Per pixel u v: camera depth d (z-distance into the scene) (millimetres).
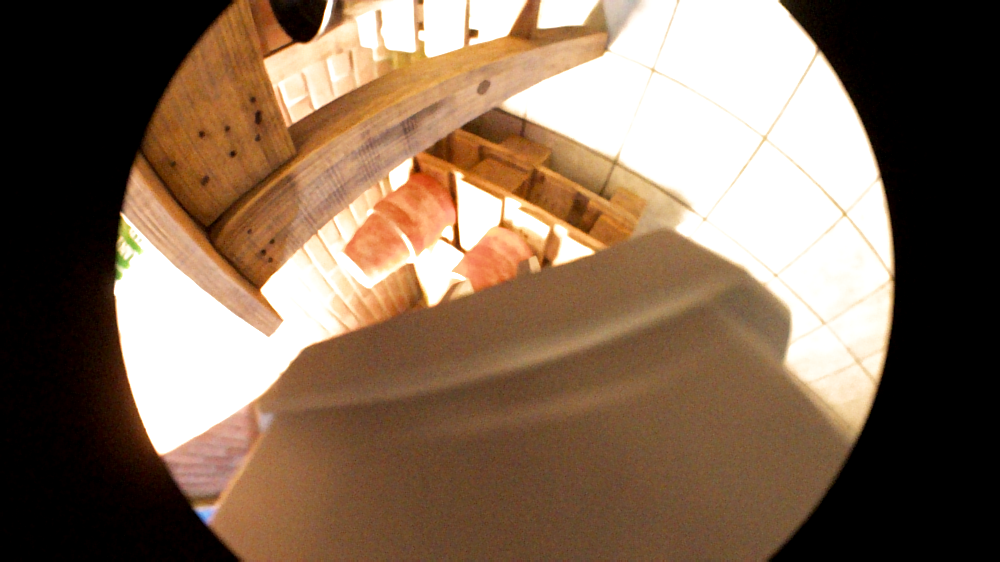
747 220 620
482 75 295
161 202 76
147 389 389
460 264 761
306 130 199
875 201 294
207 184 121
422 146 293
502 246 783
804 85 299
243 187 151
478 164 825
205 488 660
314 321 1101
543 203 872
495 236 807
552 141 852
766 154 472
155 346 414
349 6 238
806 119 343
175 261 97
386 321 59
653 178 738
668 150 649
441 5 368
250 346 803
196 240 108
